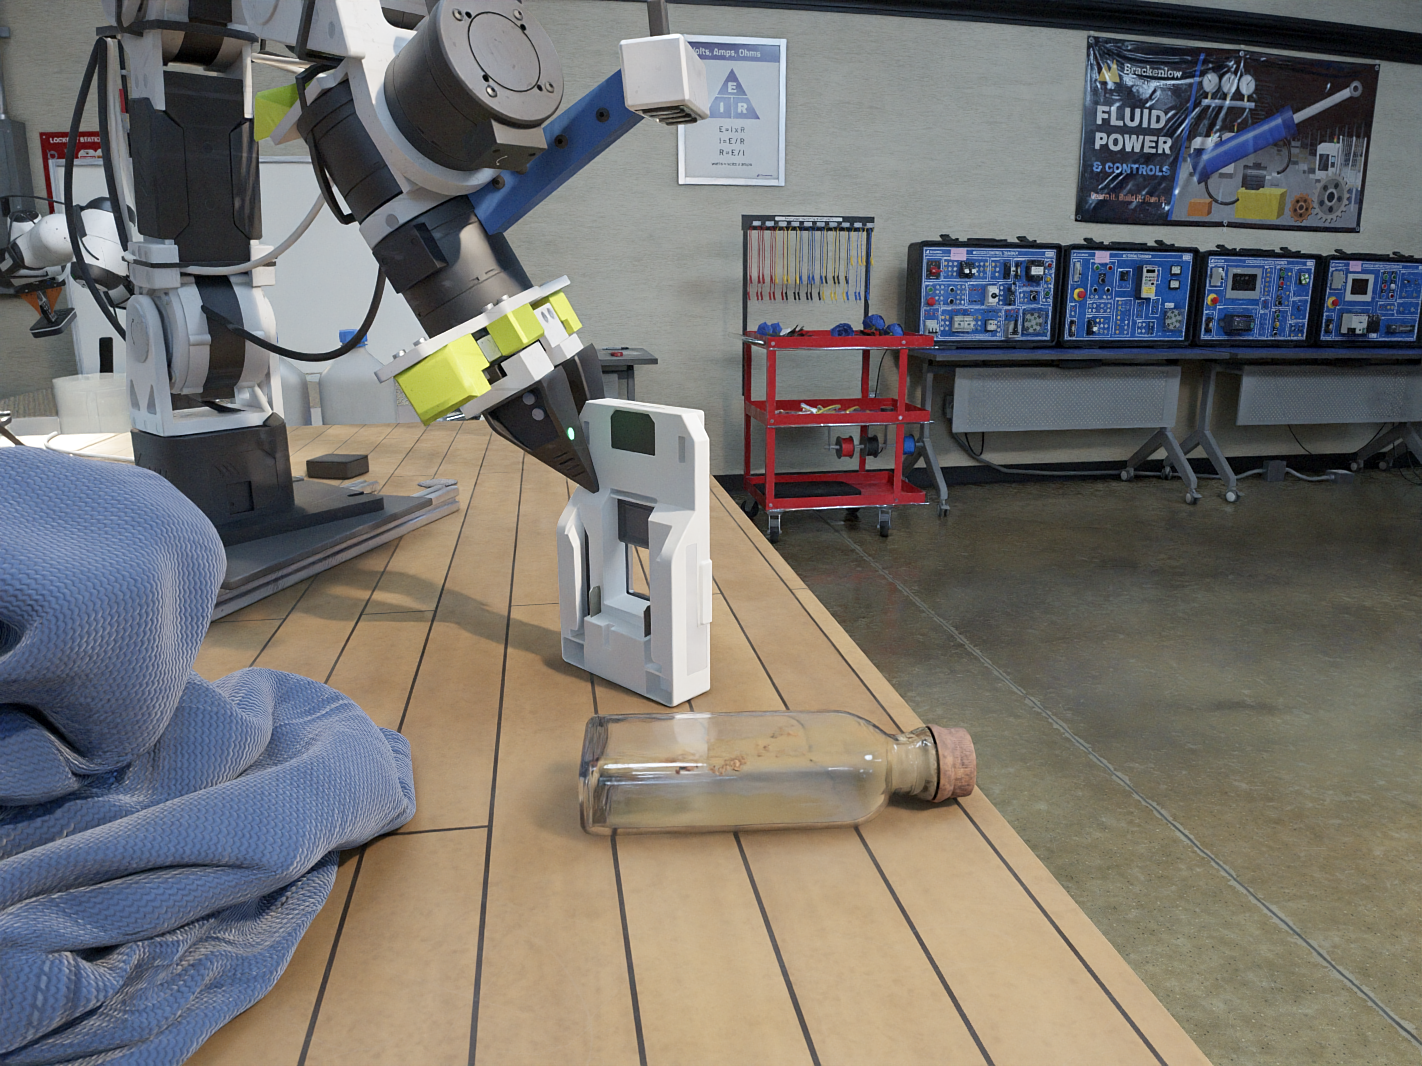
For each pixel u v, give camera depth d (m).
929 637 2.887
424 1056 0.225
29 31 3.706
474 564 0.620
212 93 0.525
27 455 0.237
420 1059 0.224
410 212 0.390
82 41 3.755
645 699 0.423
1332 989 1.414
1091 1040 0.229
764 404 4.208
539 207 4.270
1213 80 4.685
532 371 0.405
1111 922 1.591
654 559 0.416
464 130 0.351
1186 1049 0.225
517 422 0.418
